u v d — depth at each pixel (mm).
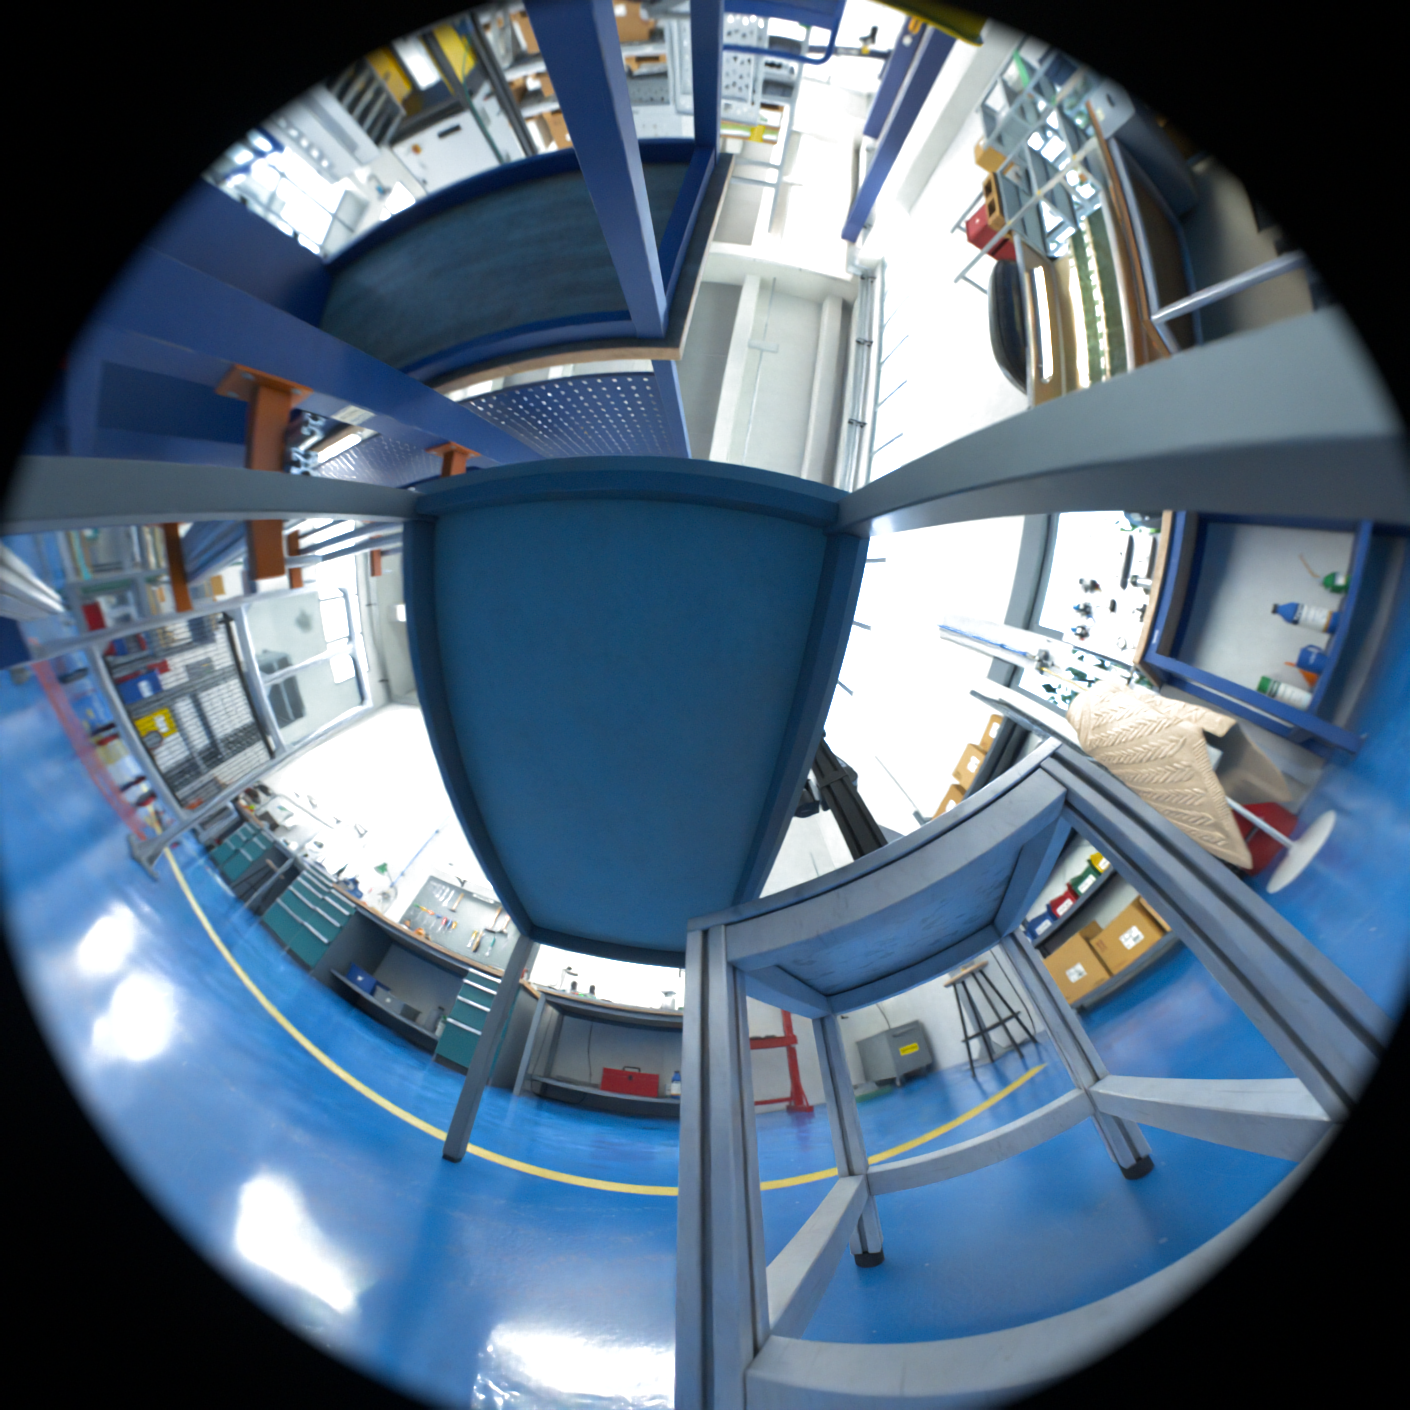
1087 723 697
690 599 365
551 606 360
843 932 191
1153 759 380
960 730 2278
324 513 115
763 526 328
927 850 197
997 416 1297
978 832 179
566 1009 1831
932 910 265
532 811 511
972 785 1687
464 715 423
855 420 3777
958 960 319
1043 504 76
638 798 495
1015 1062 463
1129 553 623
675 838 536
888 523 211
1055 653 1291
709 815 513
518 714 425
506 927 2478
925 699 2828
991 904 293
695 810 507
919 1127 327
